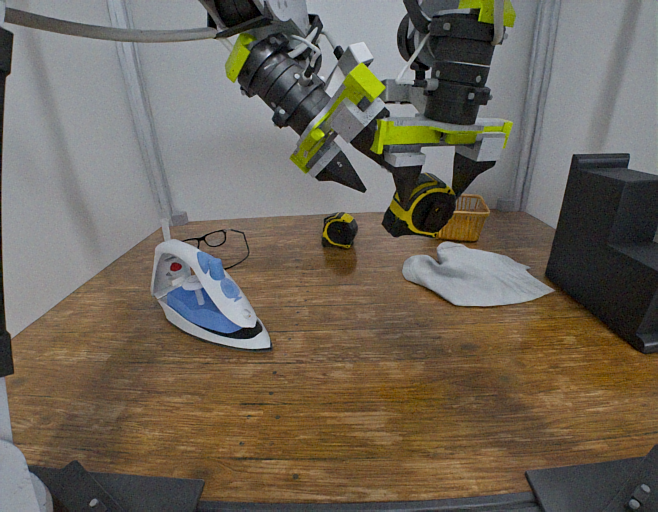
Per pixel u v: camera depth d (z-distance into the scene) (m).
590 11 0.606
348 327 0.480
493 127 0.350
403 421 0.327
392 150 0.317
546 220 0.837
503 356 0.402
